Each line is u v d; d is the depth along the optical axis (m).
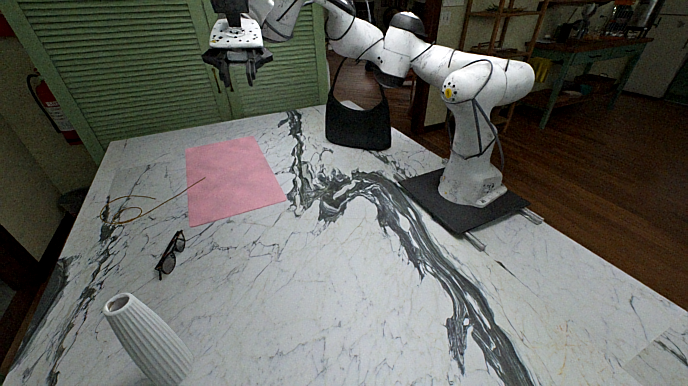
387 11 9.881
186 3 1.479
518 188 2.524
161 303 0.648
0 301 1.687
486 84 0.664
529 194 2.449
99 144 1.642
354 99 4.631
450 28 2.907
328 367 0.532
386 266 0.722
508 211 0.847
